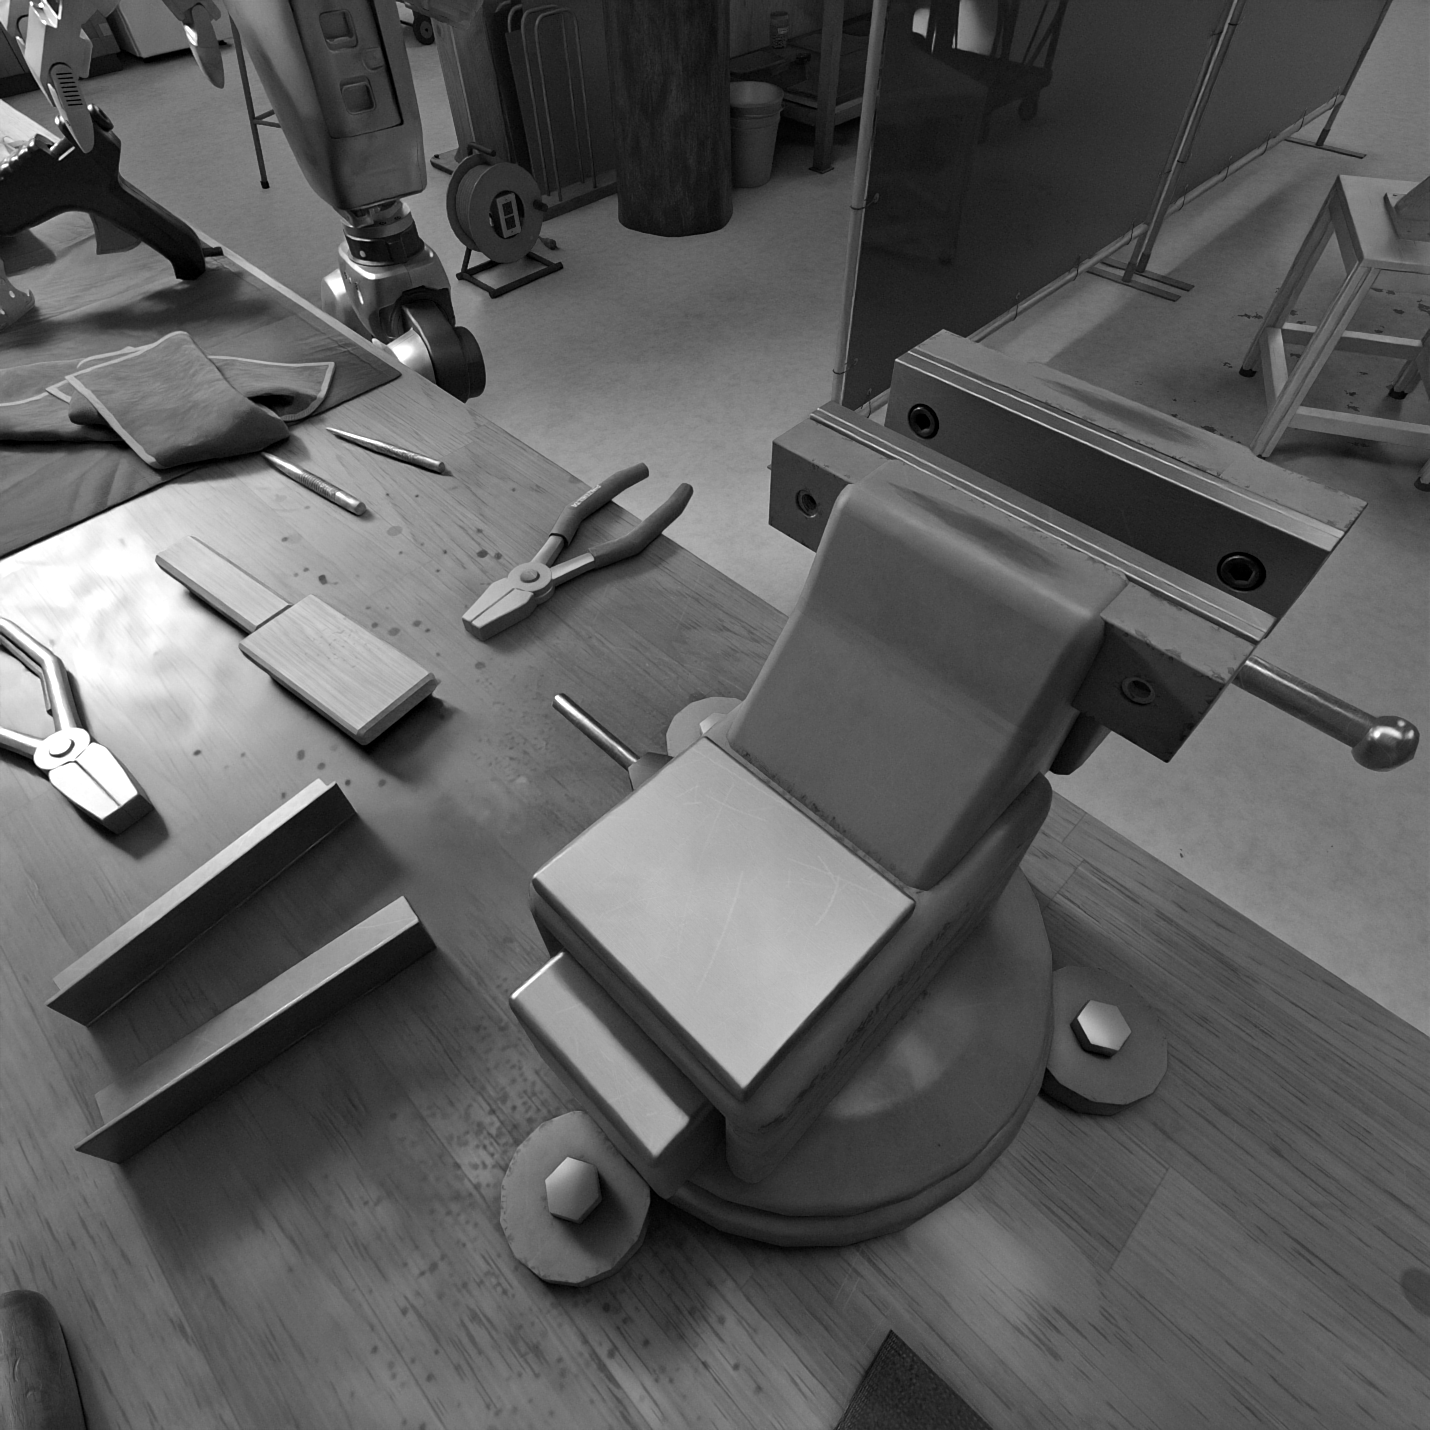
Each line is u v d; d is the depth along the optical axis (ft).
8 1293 0.847
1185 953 1.109
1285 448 6.707
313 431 1.897
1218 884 4.367
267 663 1.372
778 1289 0.889
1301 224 9.263
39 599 1.568
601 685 1.415
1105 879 1.177
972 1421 0.804
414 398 1.975
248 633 1.504
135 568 1.618
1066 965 1.102
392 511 1.714
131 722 1.382
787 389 7.364
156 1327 0.877
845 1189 0.812
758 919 0.669
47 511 1.723
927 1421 0.805
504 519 1.692
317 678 1.349
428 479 1.779
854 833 0.737
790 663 0.765
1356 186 6.082
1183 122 7.372
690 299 8.420
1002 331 7.925
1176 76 6.790
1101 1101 0.950
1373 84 12.113
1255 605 0.706
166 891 1.190
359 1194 0.950
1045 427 0.749
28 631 1.517
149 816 1.268
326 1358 0.859
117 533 1.684
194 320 2.217
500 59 8.928
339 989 1.042
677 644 1.470
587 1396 0.837
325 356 2.092
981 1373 0.843
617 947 0.657
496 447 1.847
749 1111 0.614
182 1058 1.040
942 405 0.814
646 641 1.476
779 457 0.753
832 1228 0.840
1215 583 0.720
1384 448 6.685
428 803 1.274
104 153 2.091
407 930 1.059
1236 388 7.256
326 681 1.344
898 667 0.708
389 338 3.542
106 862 1.220
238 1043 0.977
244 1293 0.894
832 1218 0.844
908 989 0.762
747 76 10.750
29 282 2.371
